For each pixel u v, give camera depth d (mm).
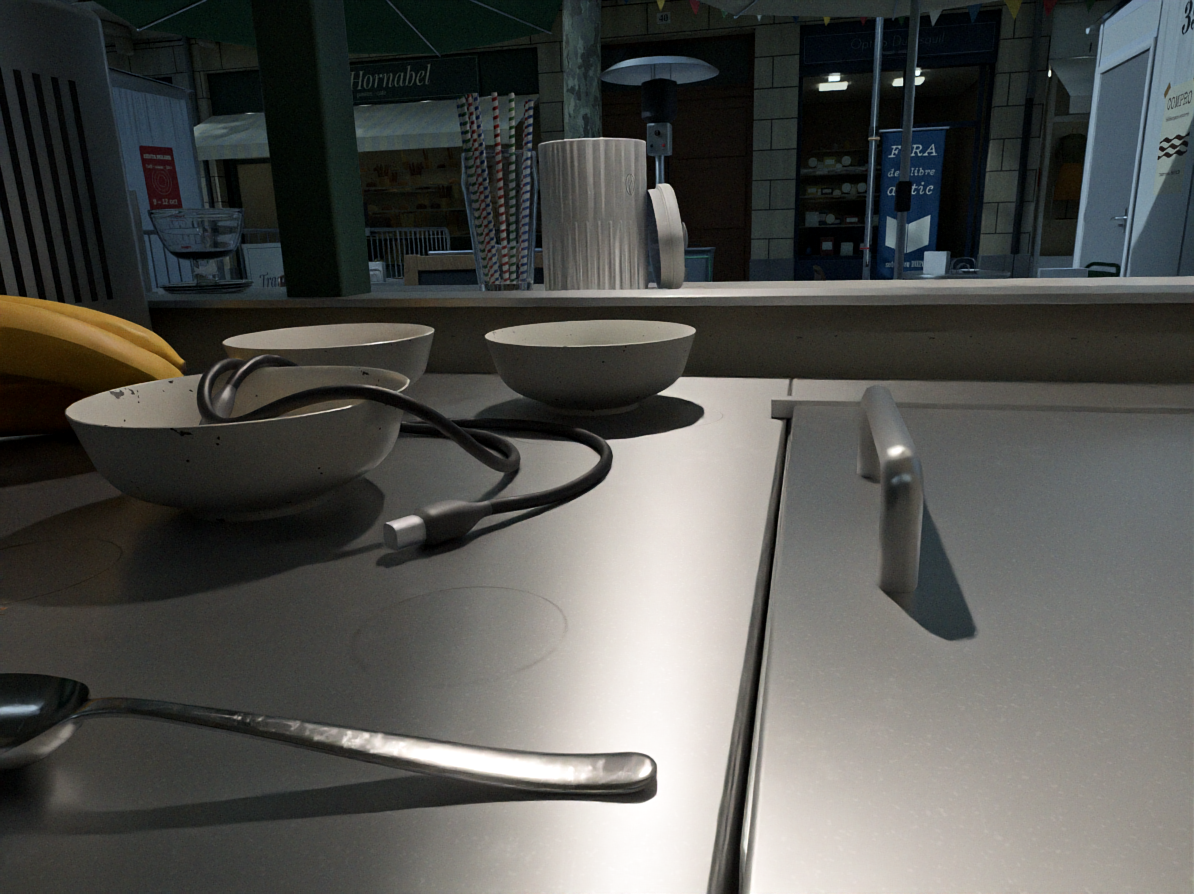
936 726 181
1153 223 5023
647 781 176
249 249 6558
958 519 306
